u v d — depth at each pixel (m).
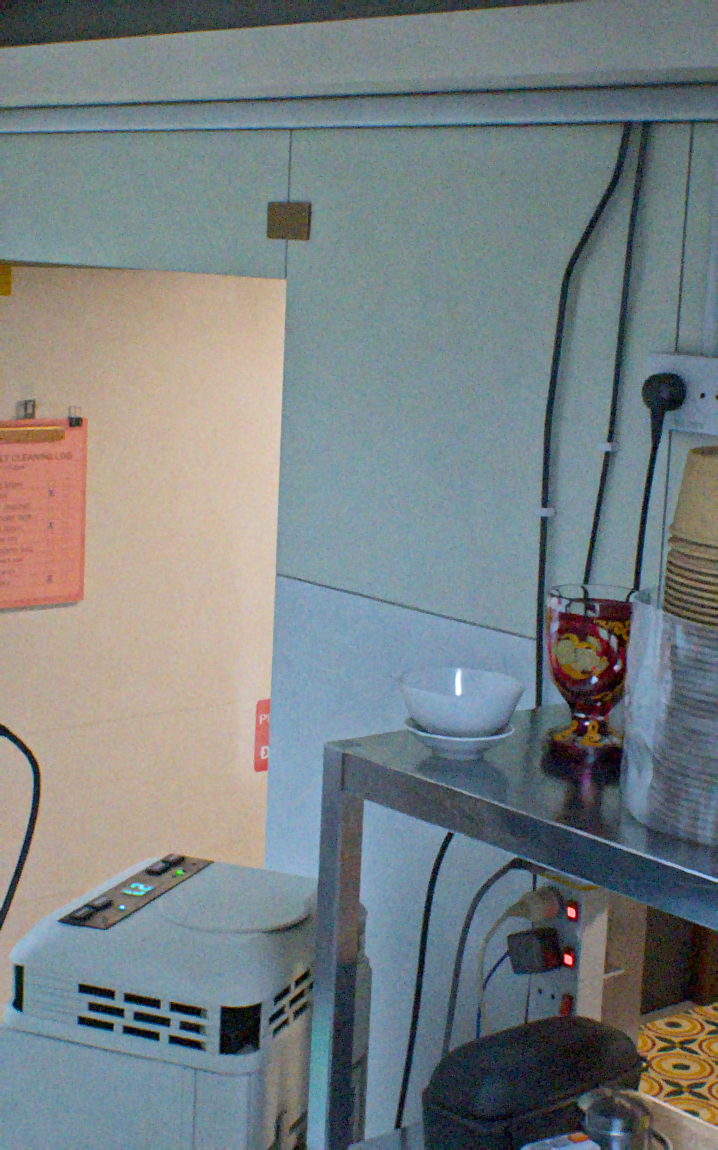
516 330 2.187
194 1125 2.083
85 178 2.814
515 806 1.640
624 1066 1.894
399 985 2.426
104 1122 2.125
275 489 3.733
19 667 3.433
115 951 2.109
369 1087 2.485
